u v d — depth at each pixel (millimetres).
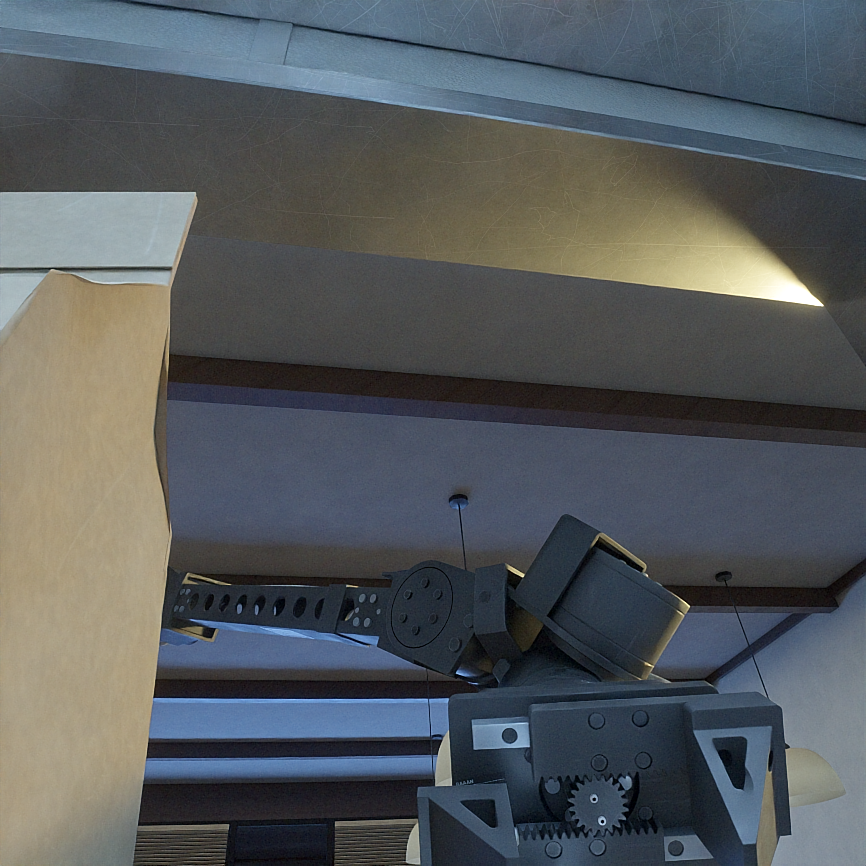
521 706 257
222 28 502
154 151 473
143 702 169
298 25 527
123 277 196
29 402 121
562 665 314
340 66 492
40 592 132
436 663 361
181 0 506
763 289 608
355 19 525
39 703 129
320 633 463
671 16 536
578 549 340
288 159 485
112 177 486
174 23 494
